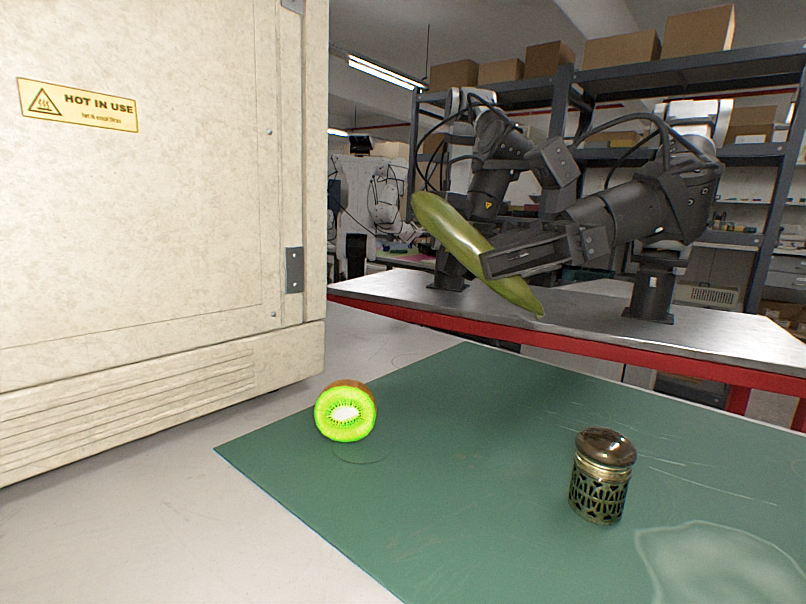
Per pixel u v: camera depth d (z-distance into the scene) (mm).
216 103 331
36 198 258
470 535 275
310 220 425
